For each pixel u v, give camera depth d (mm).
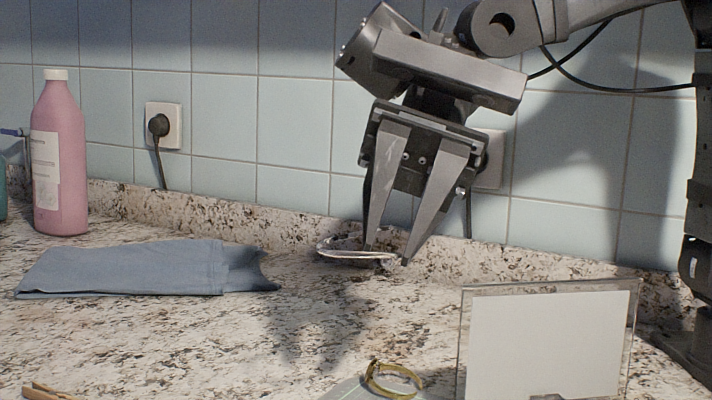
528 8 617
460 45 637
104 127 1362
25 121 1484
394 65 547
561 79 913
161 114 1269
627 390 691
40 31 1418
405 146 545
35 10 1417
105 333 779
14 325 790
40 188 1184
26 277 912
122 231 1246
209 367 704
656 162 869
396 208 1063
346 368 716
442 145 550
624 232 901
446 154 541
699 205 707
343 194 1108
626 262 905
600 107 894
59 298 886
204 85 1219
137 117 1313
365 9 1042
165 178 1299
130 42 1295
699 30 690
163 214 1287
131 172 1342
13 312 830
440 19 566
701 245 720
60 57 1399
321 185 1126
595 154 905
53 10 1390
